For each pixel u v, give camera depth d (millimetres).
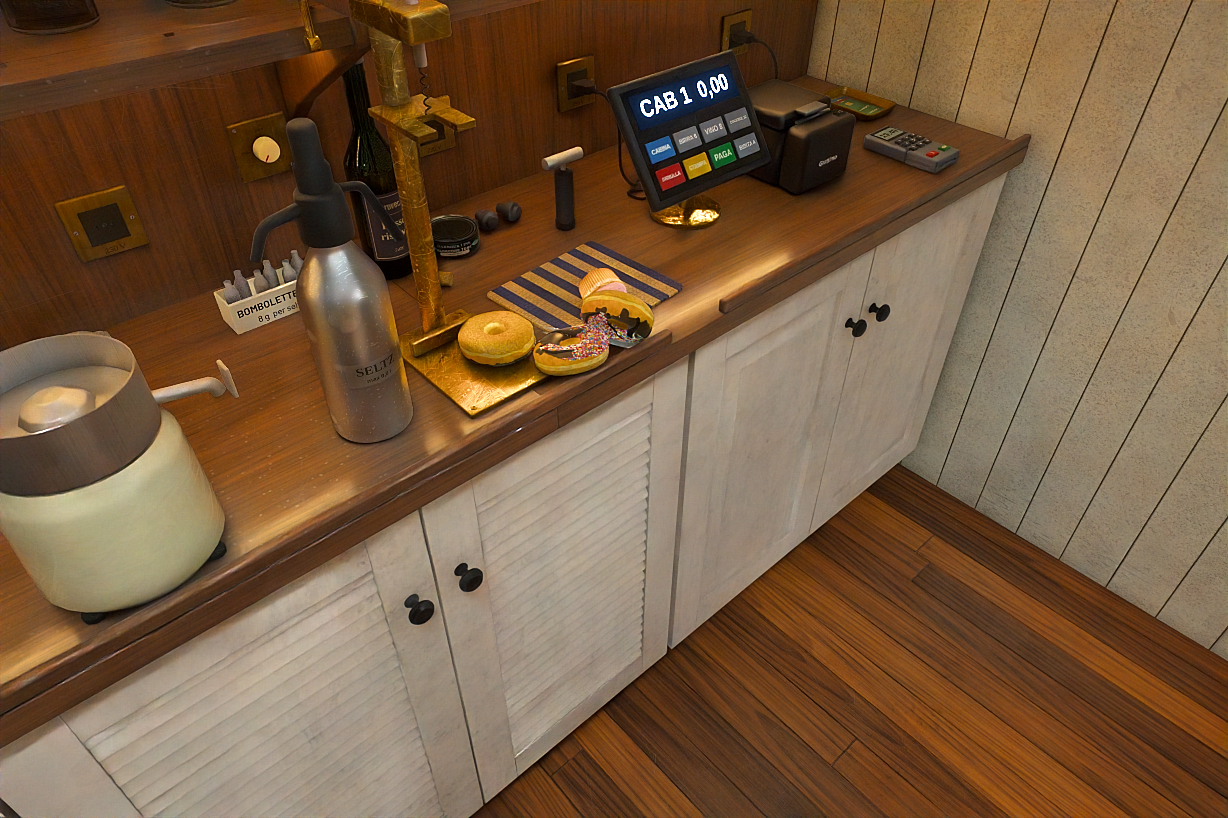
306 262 831
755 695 1724
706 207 1381
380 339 879
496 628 1205
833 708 1703
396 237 878
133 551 738
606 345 1026
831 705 1708
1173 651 1814
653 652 1631
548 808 1547
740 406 1375
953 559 2001
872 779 1592
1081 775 1604
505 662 1276
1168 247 1526
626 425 1183
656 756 1623
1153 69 1424
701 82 1293
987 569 1978
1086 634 1844
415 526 967
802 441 1634
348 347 862
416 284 1044
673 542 1452
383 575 971
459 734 1272
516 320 1069
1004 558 2005
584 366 1009
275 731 982
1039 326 1777
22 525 693
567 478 1143
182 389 776
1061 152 1591
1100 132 1526
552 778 1589
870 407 1785
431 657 1120
